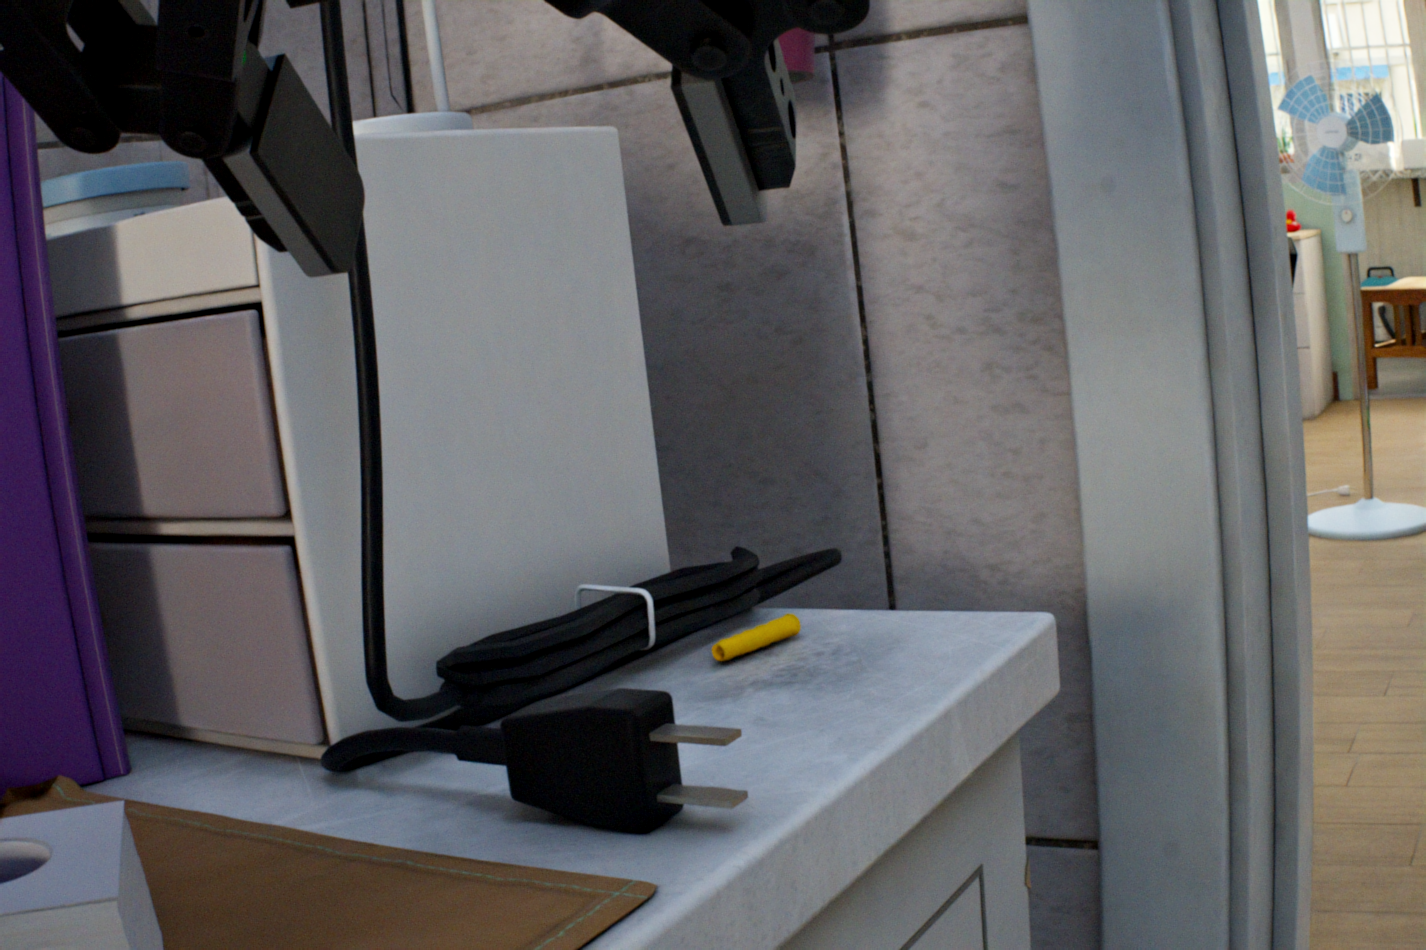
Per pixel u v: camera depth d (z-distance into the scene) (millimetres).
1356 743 2524
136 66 243
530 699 416
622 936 269
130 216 503
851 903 363
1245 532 599
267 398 425
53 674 374
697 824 319
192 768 389
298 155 264
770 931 306
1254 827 619
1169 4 569
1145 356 589
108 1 243
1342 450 5249
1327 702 2754
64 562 376
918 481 660
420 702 373
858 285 659
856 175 649
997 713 409
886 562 676
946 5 614
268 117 253
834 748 356
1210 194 576
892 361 656
